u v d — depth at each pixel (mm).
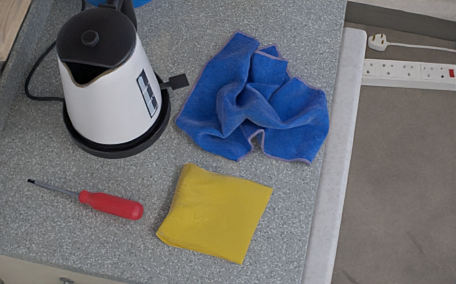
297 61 1272
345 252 2049
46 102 1240
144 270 1104
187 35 1299
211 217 1135
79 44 1024
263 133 1171
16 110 1234
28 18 1249
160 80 1231
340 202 1212
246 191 1154
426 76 2258
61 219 1143
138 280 1098
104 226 1137
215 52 1282
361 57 1341
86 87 1018
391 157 2182
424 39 2377
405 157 2181
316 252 1171
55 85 1255
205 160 1187
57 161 1189
